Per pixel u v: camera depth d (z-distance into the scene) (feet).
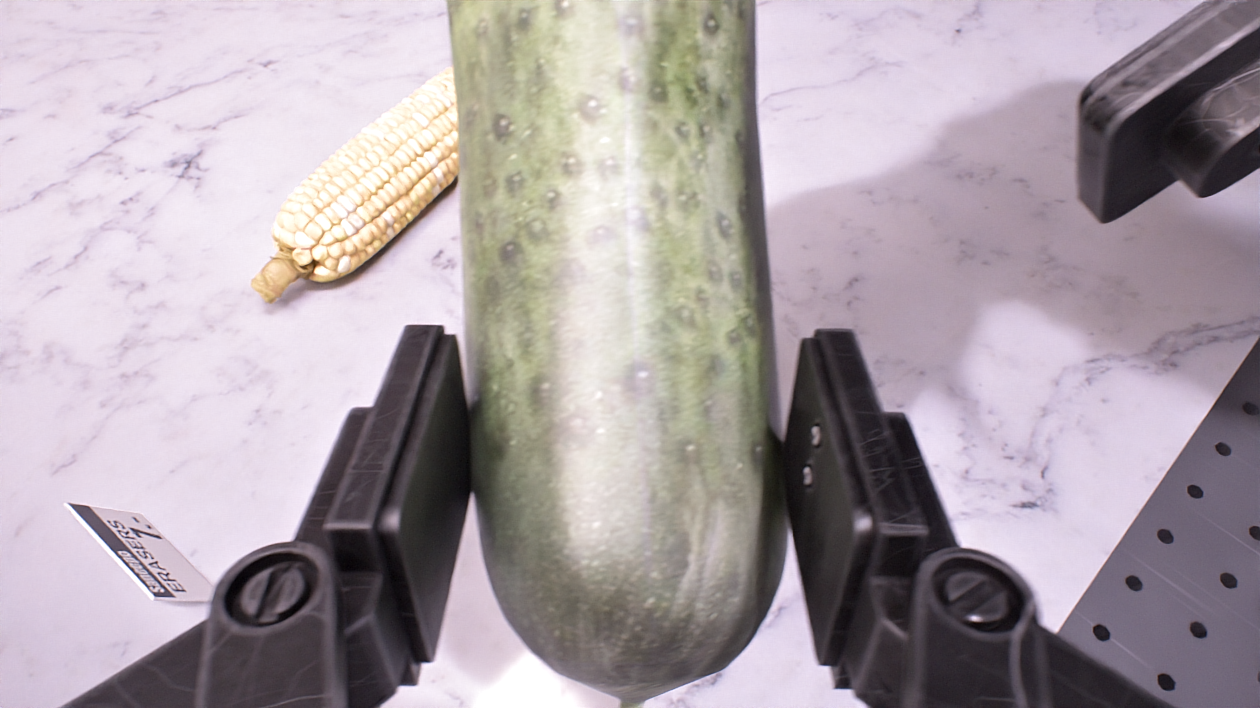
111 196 1.430
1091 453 1.094
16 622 1.068
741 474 0.380
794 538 0.397
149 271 1.343
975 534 1.050
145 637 1.048
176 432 1.192
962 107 1.414
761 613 0.401
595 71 0.379
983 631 0.267
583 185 0.375
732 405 0.382
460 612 1.040
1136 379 1.143
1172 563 1.026
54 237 1.392
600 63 0.379
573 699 0.981
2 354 1.279
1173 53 0.300
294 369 1.233
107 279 1.340
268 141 1.474
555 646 0.372
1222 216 1.270
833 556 0.321
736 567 0.371
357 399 1.201
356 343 1.250
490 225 0.397
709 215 0.389
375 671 0.297
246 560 0.277
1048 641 0.276
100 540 0.988
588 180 0.374
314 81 1.545
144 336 1.280
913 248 1.275
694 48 0.395
